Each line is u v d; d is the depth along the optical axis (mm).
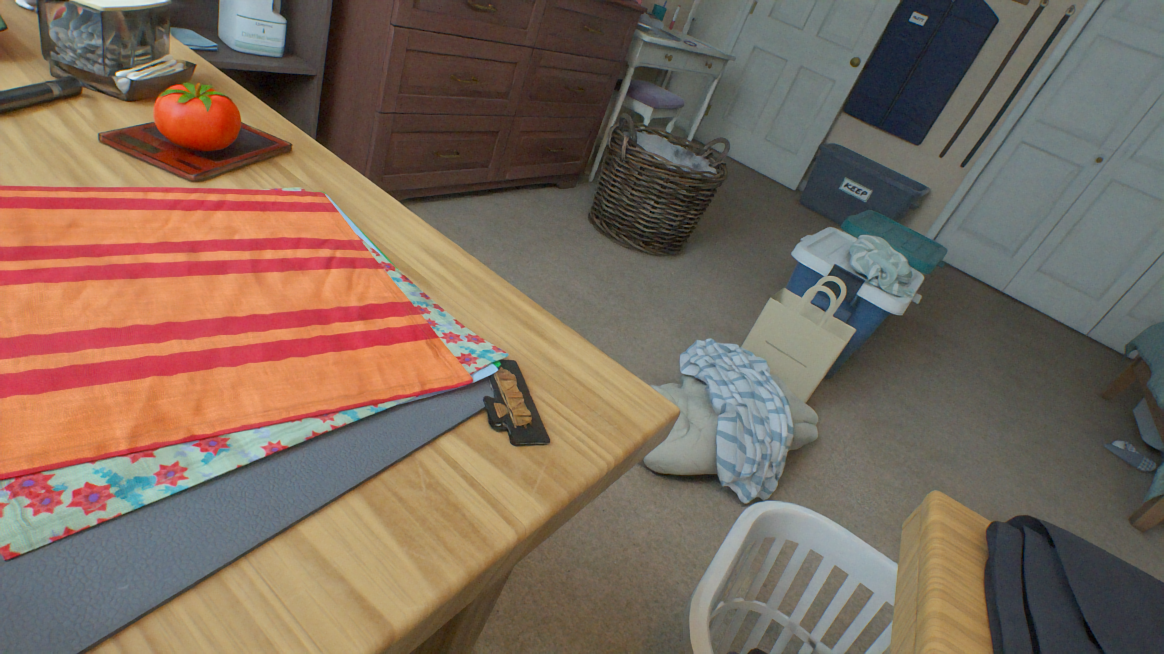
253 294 369
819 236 2346
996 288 4291
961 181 4214
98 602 213
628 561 1288
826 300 2150
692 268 2744
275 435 292
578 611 1153
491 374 381
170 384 294
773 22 4474
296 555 254
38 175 406
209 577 235
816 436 1798
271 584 241
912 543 478
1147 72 3600
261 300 367
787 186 4726
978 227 4263
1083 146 3842
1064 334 3956
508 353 419
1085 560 412
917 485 1903
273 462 283
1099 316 4004
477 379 375
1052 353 3525
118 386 283
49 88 483
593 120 2852
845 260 2228
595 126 2893
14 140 429
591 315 2090
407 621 247
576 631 1118
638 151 2471
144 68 586
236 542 247
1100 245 3914
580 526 1322
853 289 2063
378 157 2013
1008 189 4114
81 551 225
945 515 473
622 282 2384
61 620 205
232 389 304
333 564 256
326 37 1823
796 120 4567
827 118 4448
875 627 1368
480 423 354
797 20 4389
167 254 372
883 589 939
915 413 2306
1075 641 369
